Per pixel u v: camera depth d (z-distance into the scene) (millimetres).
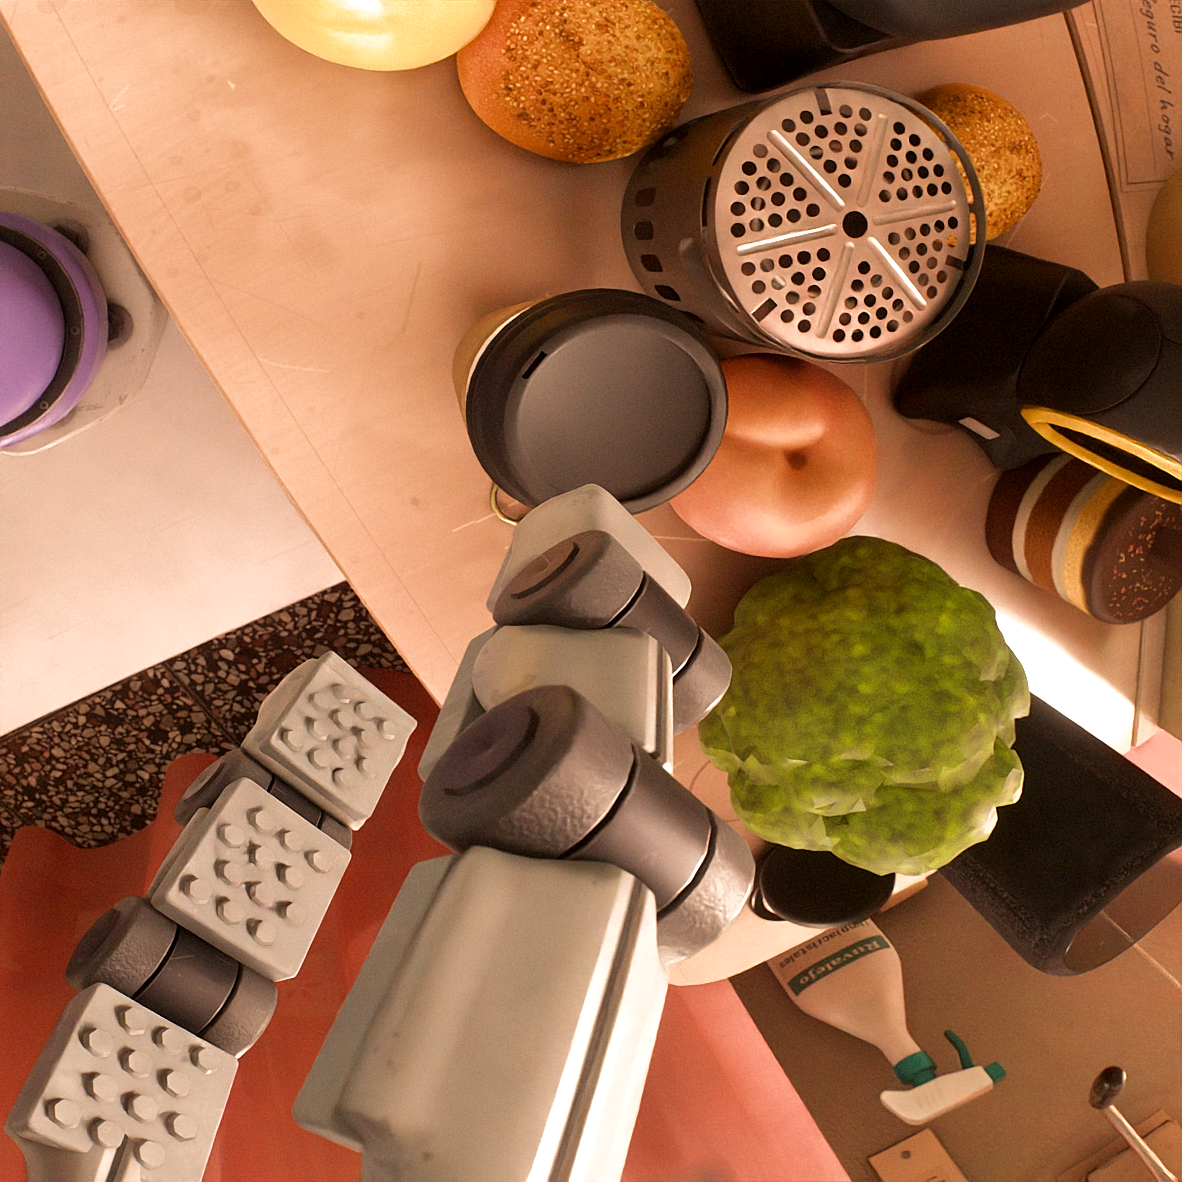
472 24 186
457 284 262
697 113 252
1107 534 310
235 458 437
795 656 279
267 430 268
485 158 243
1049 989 628
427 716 1074
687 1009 607
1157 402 217
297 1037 735
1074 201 307
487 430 187
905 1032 595
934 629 268
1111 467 297
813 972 662
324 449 277
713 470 253
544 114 217
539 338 174
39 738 1058
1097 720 503
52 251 276
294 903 80
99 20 183
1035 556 351
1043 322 269
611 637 64
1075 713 489
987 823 263
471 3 177
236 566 467
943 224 240
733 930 487
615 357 183
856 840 276
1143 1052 535
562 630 65
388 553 302
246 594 477
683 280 238
